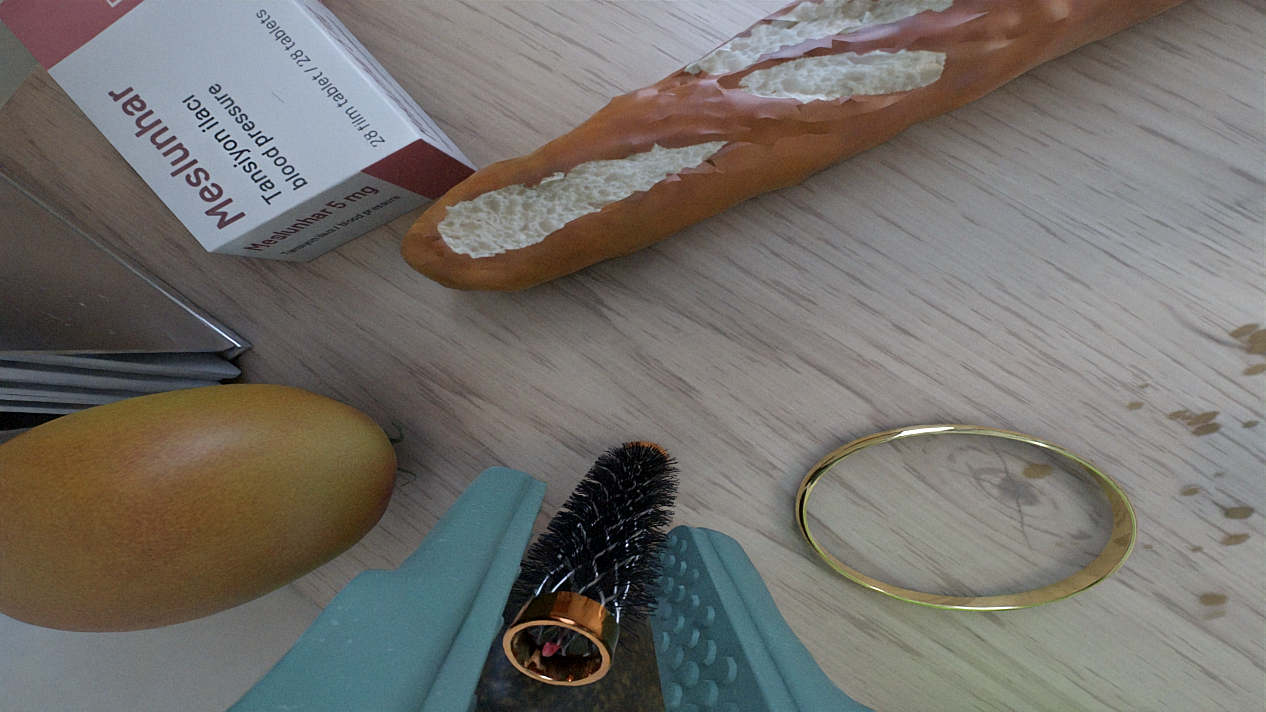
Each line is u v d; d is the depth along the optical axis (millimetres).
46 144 130
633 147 75
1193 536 90
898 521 100
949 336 93
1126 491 91
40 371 97
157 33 92
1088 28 68
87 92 96
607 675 71
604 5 98
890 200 92
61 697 101
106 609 63
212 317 126
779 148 75
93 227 131
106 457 65
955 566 99
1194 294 85
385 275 115
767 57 71
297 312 122
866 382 97
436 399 117
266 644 131
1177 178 83
